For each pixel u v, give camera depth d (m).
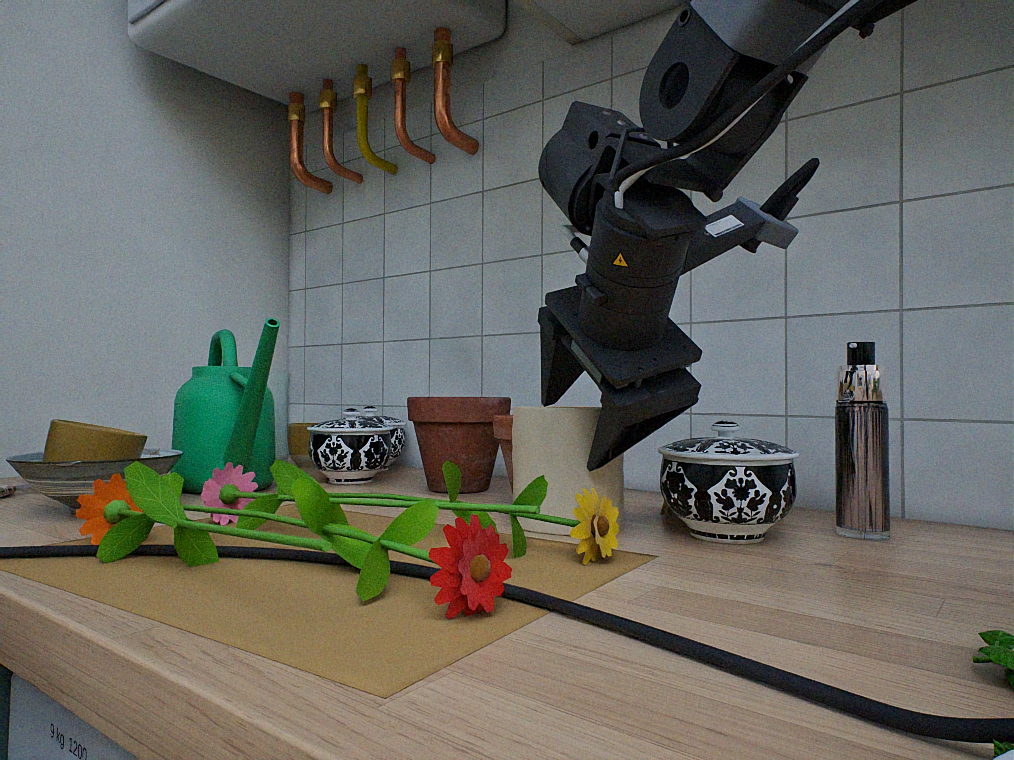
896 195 0.645
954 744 0.229
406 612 0.354
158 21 0.918
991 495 0.597
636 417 0.475
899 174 0.644
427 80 1.039
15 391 0.912
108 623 0.340
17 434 0.913
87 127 0.983
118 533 0.460
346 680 0.271
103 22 1.002
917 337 0.632
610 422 0.488
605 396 0.471
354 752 0.219
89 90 0.986
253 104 1.185
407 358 1.042
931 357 0.625
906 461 0.636
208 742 0.258
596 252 0.443
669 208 0.416
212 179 1.126
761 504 0.498
